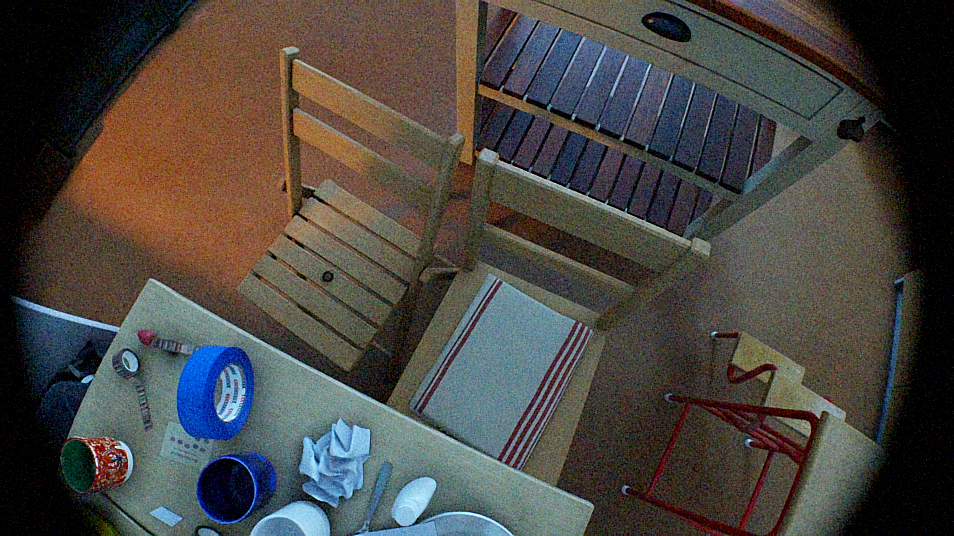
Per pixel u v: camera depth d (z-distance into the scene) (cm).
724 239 146.1
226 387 55.3
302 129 78.9
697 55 74.5
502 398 85.1
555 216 63.3
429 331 89.6
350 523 52.9
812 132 75.4
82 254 140.7
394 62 167.3
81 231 143.5
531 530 53.0
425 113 159.8
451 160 64.9
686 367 132.3
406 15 175.7
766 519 117.6
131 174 151.0
